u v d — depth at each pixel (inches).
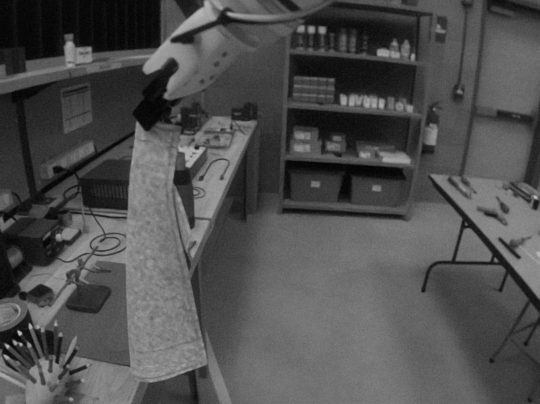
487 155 144.46
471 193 72.79
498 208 69.25
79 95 61.25
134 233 19.89
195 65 14.04
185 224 17.98
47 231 37.22
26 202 48.91
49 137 53.59
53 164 53.06
